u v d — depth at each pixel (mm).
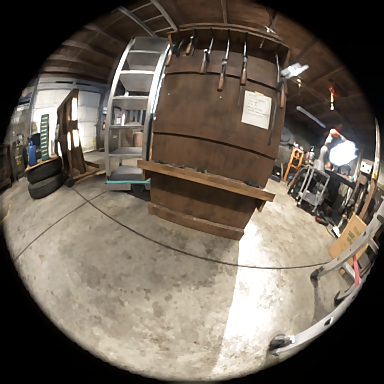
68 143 707
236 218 689
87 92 1488
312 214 1166
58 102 756
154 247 568
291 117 2791
